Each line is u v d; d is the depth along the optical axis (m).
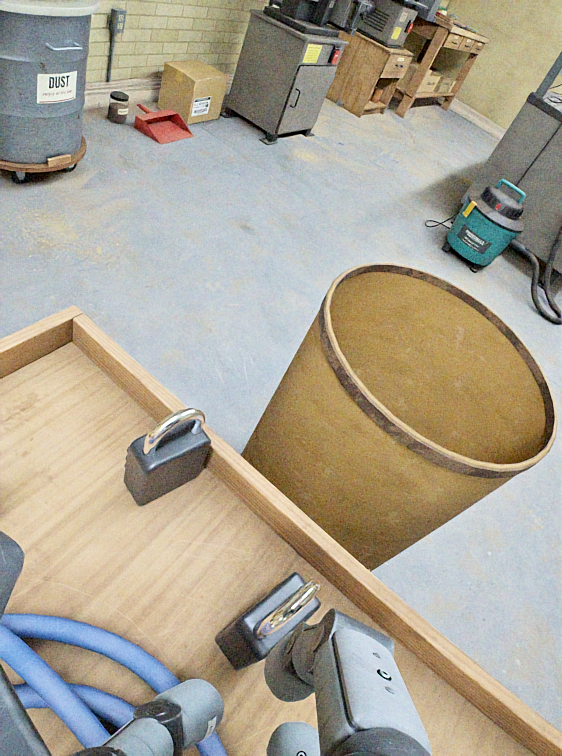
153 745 0.128
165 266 1.684
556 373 2.145
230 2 2.515
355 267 0.828
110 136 2.170
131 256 1.657
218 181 2.214
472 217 2.347
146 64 2.391
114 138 2.169
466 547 1.333
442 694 0.300
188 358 1.441
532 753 0.288
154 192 1.972
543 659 1.172
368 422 0.648
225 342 1.539
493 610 1.225
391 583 1.183
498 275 2.613
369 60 3.397
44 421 0.334
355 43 3.388
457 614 1.184
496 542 1.381
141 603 0.279
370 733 0.072
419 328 1.007
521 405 0.856
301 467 0.803
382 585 0.307
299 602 0.225
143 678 0.246
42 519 0.290
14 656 0.216
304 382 0.763
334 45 2.507
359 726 0.075
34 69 1.369
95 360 0.376
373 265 0.860
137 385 0.354
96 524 0.301
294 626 0.246
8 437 0.316
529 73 4.606
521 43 4.496
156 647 0.266
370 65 3.413
